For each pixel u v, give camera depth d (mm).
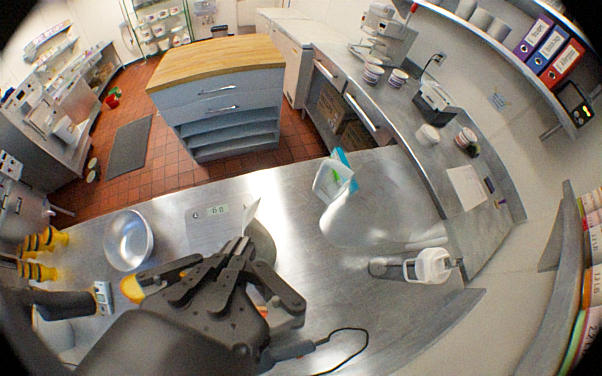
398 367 256
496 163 679
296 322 90
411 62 971
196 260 124
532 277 223
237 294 96
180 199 468
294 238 468
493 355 122
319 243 470
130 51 1938
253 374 51
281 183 526
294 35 1154
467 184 633
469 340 218
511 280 300
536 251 295
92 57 1089
